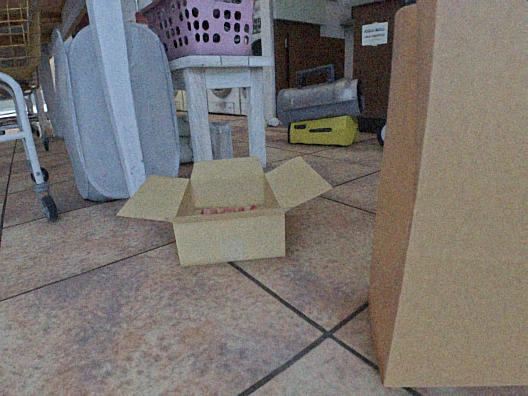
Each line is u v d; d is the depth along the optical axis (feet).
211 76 3.667
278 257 2.185
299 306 1.695
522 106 0.776
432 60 0.796
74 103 2.967
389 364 1.157
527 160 0.819
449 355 1.101
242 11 3.639
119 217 3.000
